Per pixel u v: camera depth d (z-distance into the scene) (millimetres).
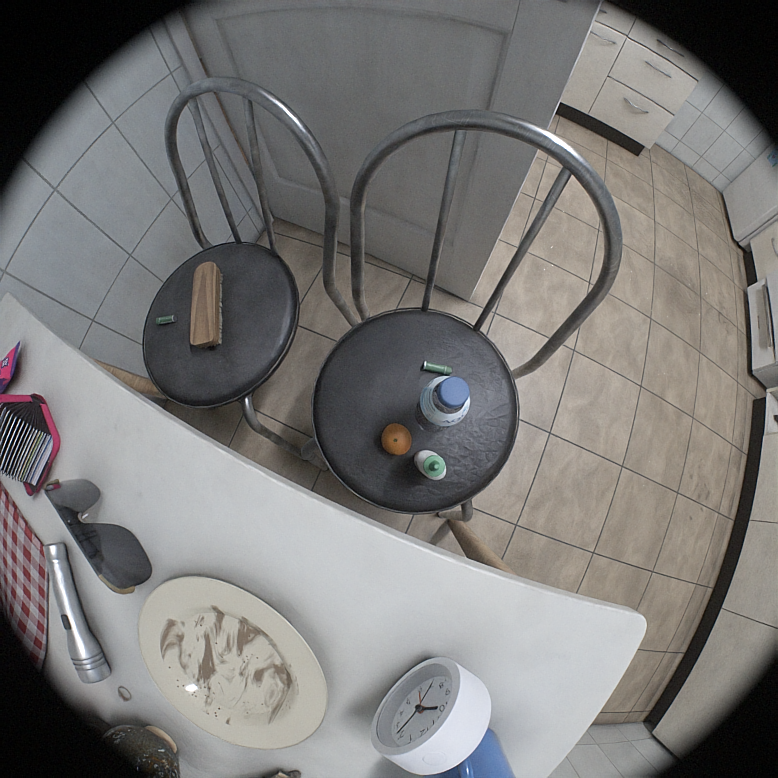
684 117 1065
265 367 551
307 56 416
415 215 803
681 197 1284
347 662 218
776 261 902
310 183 863
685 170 1356
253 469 247
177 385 535
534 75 319
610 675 213
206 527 236
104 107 314
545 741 198
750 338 1124
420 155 598
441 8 258
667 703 734
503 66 328
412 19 297
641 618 225
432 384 367
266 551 234
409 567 235
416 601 230
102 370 267
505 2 215
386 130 564
